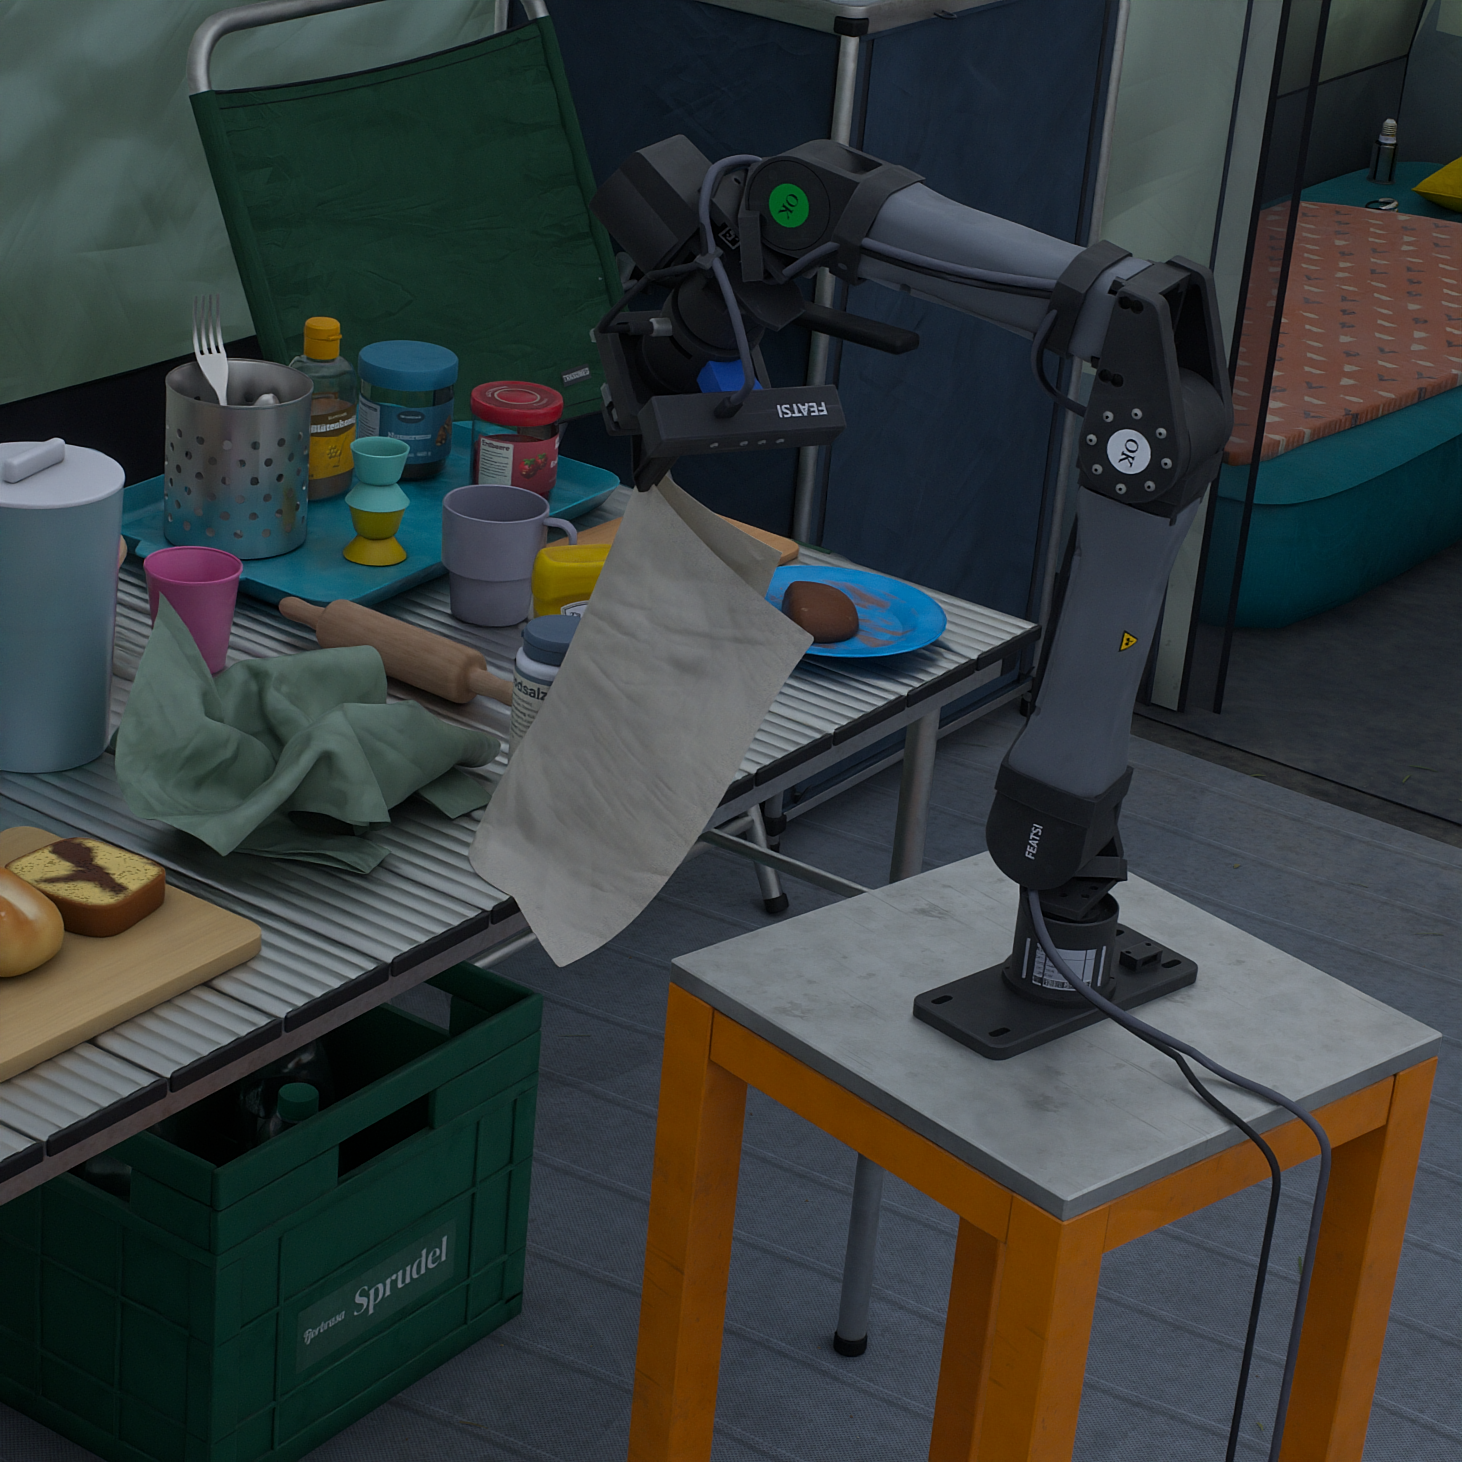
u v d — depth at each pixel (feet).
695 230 6.936
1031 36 12.954
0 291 12.465
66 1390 9.596
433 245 11.796
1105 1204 6.623
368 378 9.834
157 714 7.888
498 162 12.071
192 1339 9.204
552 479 9.812
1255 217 13.867
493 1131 9.962
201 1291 9.126
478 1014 10.080
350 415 9.708
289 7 11.290
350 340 11.435
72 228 12.585
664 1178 7.427
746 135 12.339
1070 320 6.602
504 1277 10.241
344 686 8.309
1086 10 13.228
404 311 11.654
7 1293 9.624
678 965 7.234
